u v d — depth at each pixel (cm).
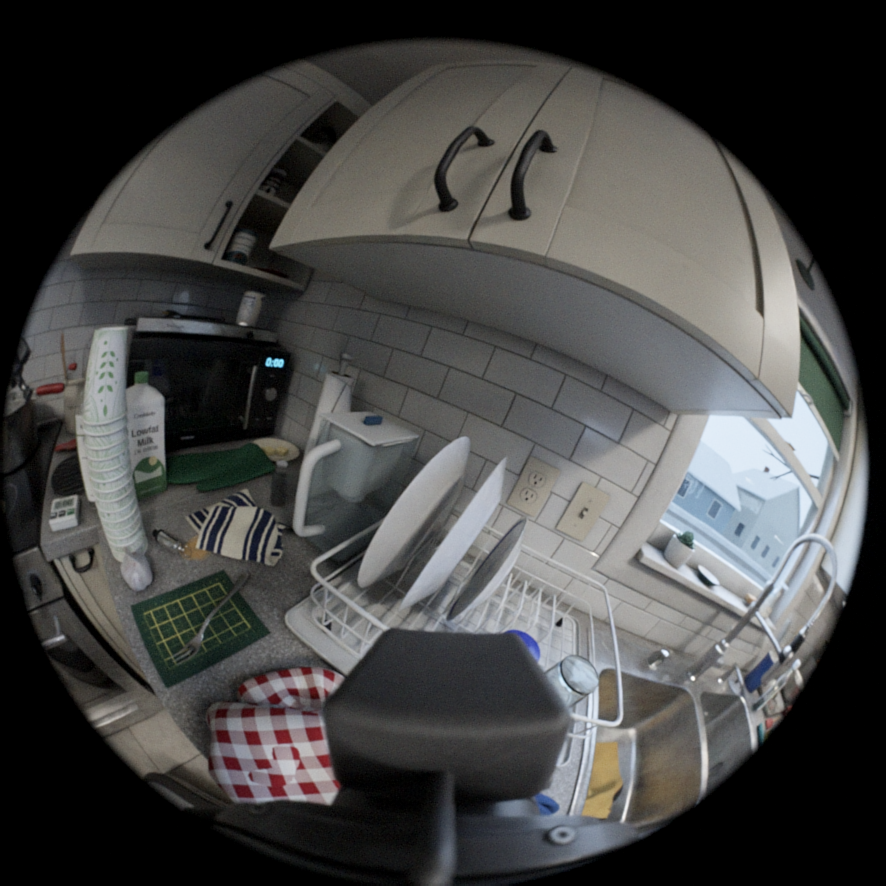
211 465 49.2
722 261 8.6
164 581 22.5
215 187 21.5
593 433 46.2
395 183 19.7
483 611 42.0
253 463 57.4
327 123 28.4
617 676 21.8
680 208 8.6
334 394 51.0
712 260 9.3
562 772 15.1
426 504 30.0
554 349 44.8
